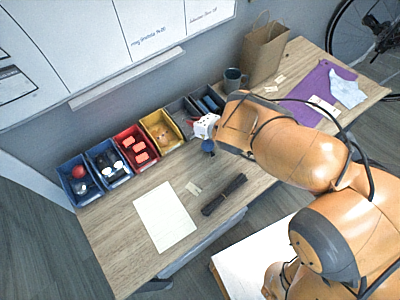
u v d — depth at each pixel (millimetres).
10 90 608
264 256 925
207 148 904
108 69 741
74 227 1713
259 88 1109
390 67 2374
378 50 1237
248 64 1042
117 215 841
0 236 1706
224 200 853
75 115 803
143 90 912
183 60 927
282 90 1098
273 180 884
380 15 1858
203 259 1582
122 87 841
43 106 693
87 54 664
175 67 928
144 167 903
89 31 621
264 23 1063
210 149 907
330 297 447
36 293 1524
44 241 1670
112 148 965
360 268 312
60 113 760
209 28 866
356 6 1504
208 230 804
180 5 730
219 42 977
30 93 643
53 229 1710
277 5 1027
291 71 1156
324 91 1086
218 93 1104
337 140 359
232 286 878
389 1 1763
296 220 345
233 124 646
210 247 1617
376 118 2086
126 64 768
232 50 1066
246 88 1112
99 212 848
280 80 1127
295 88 1100
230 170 910
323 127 991
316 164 347
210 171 911
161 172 916
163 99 1019
